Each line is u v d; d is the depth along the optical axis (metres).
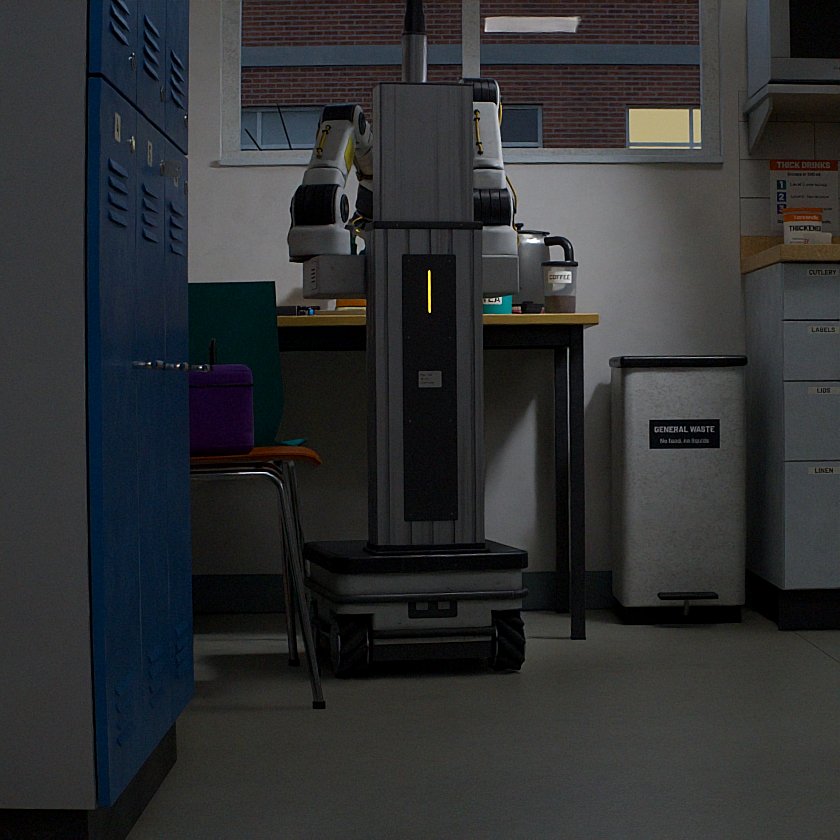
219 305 4.391
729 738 3.475
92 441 2.378
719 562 5.120
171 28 3.019
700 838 2.704
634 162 5.454
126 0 2.553
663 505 5.108
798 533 4.916
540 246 5.163
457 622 4.245
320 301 5.436
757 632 4.953
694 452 5.108
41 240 2.365
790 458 4.909
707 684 4.107
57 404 2.372
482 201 4.456
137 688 2.638
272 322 4.409
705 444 5.108
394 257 4.196
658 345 5.486
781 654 4.546
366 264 4.280
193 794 3.007
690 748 3.384
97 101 2.366
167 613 2.962
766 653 4.566
